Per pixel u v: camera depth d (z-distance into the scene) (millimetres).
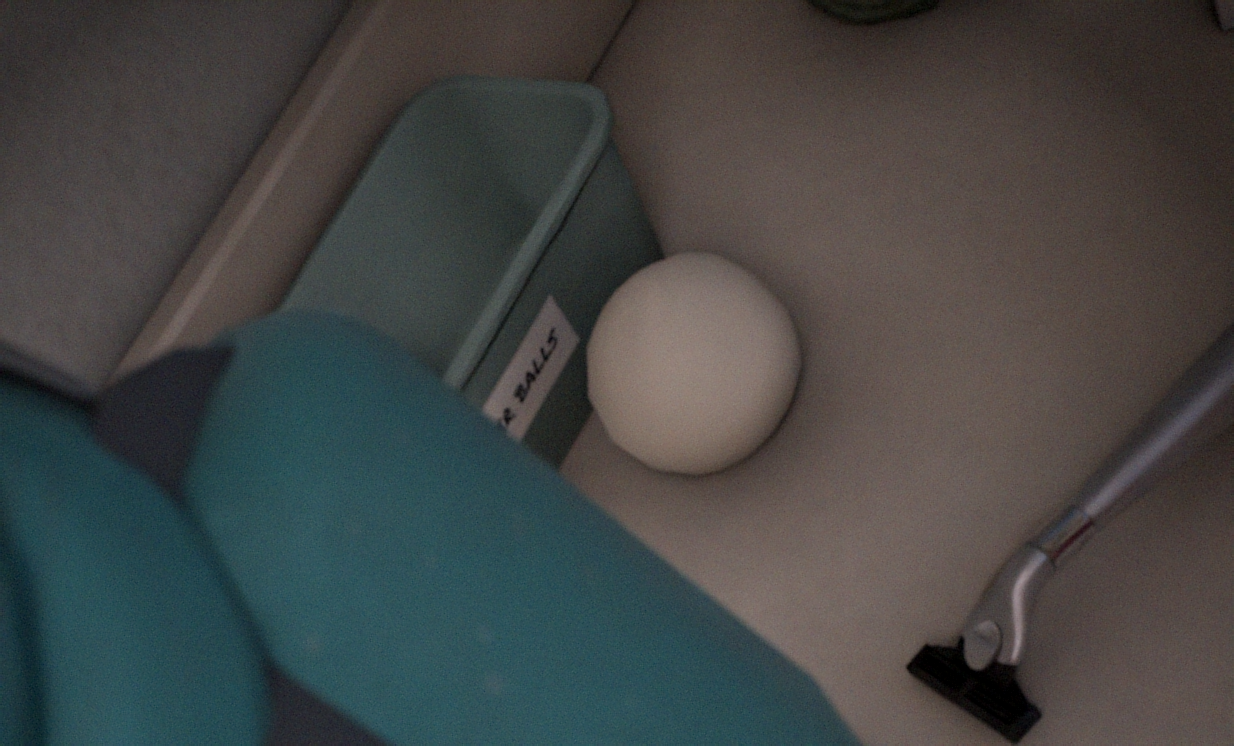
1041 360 537
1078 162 564
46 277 582
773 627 542
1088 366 527
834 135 626
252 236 612
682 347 526
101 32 572
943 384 551
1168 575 483
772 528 560
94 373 606
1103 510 474
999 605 478
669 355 527
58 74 566
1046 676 487
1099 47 582
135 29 580
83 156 580
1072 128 572
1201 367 480
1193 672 466
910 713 503
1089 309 536
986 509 522
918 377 558
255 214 611
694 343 526
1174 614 477
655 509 589
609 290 607
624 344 535
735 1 686
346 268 630
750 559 558
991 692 485
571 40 695
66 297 590
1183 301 521
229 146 618
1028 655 493
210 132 611
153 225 606
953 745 492
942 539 525
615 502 599
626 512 595
